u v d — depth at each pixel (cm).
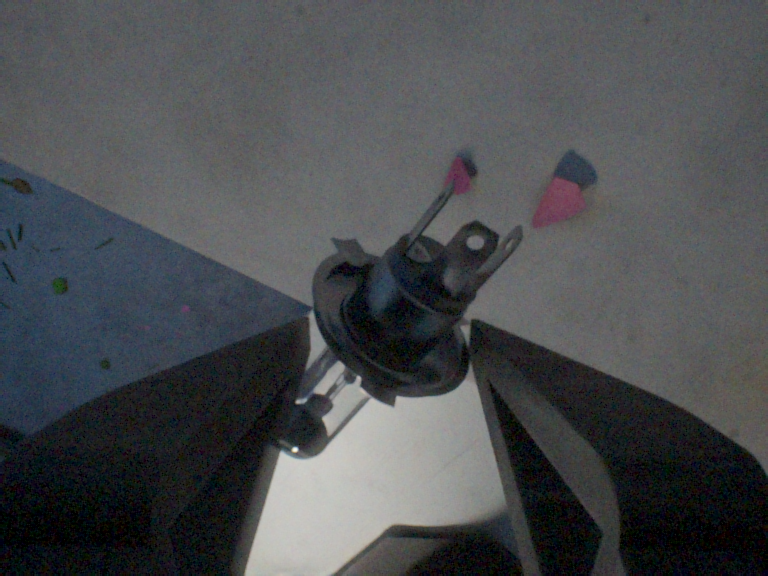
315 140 20.5
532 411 9.9
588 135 19.4
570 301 21.4
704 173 19.4
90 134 21.4
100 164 21.7
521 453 11.6
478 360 13.7
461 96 19.5
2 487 6.8
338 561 51.1
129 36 20.1
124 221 120.4
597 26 18.4
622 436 7.9
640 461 7.3
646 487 7.0
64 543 6.8
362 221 21.3
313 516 49.8
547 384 9.8
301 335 13.6
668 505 6.9
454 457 46.3
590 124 19.3
